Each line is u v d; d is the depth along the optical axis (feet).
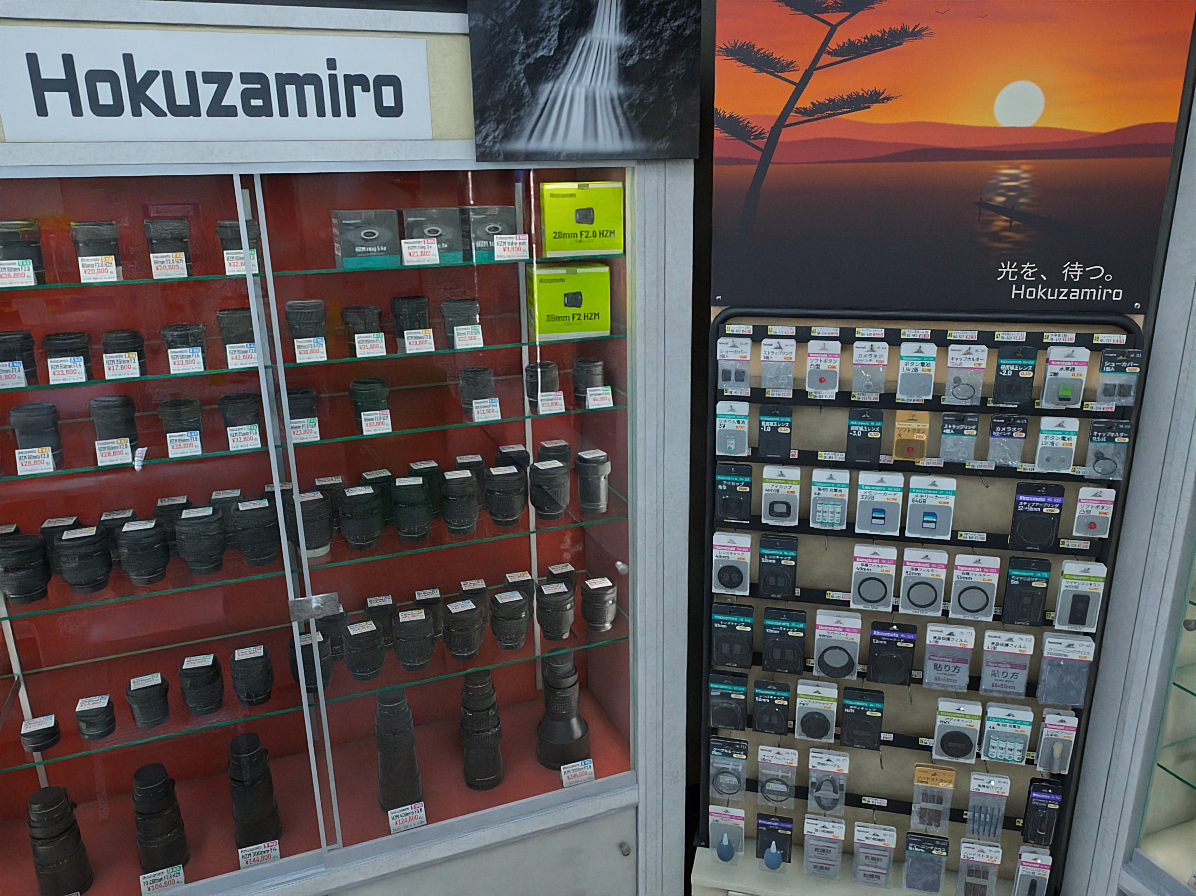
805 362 5.767
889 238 5.404
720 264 5.695
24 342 4.822
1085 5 4.822
